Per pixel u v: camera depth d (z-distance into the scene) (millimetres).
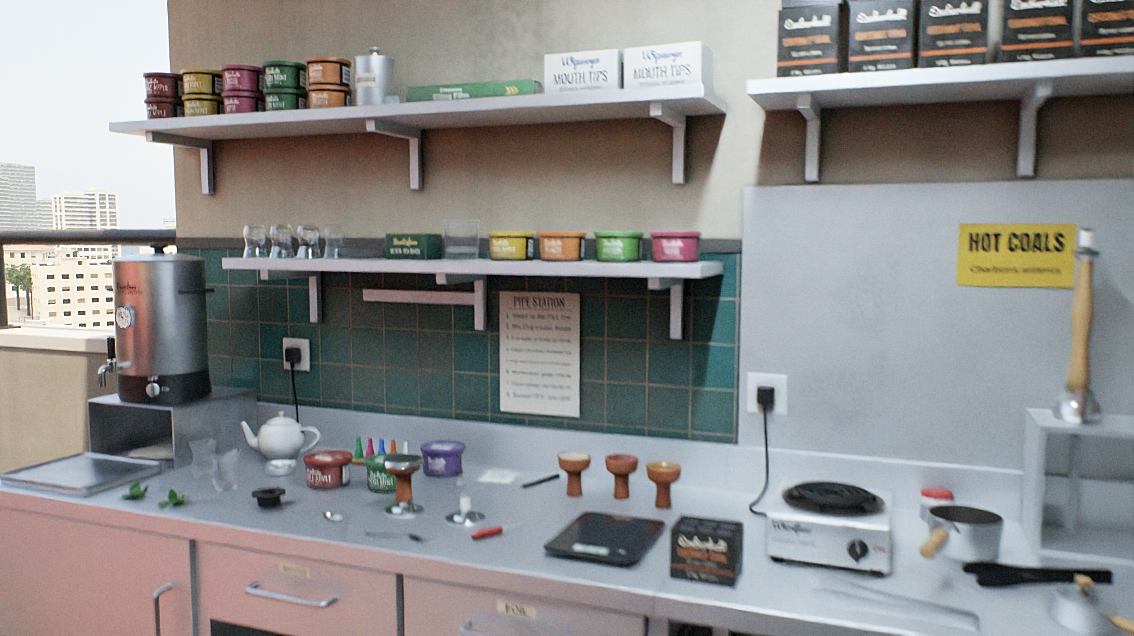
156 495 1822
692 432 1904
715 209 1843
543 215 1991
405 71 2092
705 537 1352
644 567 1429
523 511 1721
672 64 1674
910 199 1690
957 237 1665
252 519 1668
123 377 2065
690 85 1606
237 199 2315
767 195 1790
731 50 1802
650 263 1712
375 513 1706
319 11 2167
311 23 2179
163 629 1731
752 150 1804
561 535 1530
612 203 1927
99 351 2544
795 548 1429
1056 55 1445
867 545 1383
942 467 1700
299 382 2290
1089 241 1481
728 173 1826
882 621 1229
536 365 2023
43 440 2675
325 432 2248
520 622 1426
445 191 2080
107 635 1792
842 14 1626
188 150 2363
